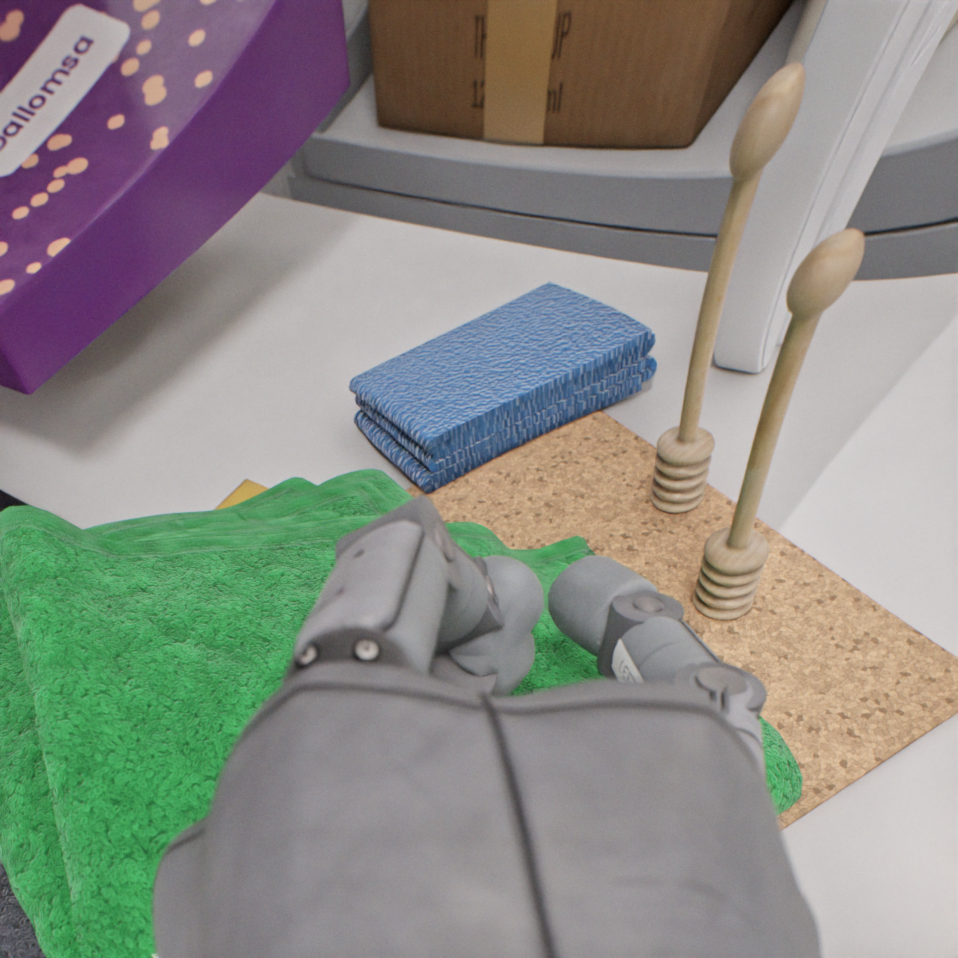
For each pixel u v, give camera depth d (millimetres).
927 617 256
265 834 80
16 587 204
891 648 251
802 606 265
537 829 77
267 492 294
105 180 336
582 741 82
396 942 71
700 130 473
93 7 388
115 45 374
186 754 189
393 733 83
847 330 324
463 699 87
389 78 556
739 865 78
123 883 177
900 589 263
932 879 219
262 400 392
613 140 491
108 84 365
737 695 144
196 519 264
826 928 219
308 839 77
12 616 207
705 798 78
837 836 230
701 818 77
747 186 213
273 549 234
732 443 310
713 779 79
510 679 182
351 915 73
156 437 398
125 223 335
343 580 116
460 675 176
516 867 75
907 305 321
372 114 589
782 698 251
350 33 591
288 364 402
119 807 181
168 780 185
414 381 331
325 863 75
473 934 72
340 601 108
